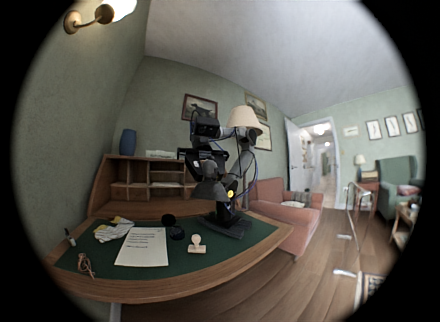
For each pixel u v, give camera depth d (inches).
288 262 24.48
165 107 37.57
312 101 63.70
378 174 22.27
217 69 48.93
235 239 12.23
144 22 15.56
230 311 9.63
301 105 73.20
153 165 32.62
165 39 27.38
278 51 32.37
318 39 18.09
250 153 19.34
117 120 27.68
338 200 52.05
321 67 31.58
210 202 29.61
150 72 34.34
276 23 19.12
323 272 12.61
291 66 38.98
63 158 6.40
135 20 11.07
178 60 40.67
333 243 22.84
